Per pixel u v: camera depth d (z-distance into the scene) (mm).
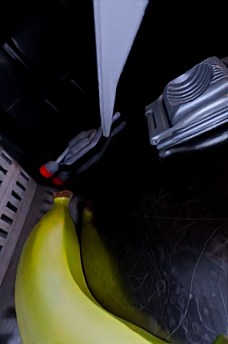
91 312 127
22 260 179
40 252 172
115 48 67
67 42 1409
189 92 229
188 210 168
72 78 1073
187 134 214
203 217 158
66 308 133
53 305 137
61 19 1321
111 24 62
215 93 188
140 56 2599
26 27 1358
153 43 2592
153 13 3271
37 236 186
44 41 1407
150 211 189
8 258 274
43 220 206
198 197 170
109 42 65
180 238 159
